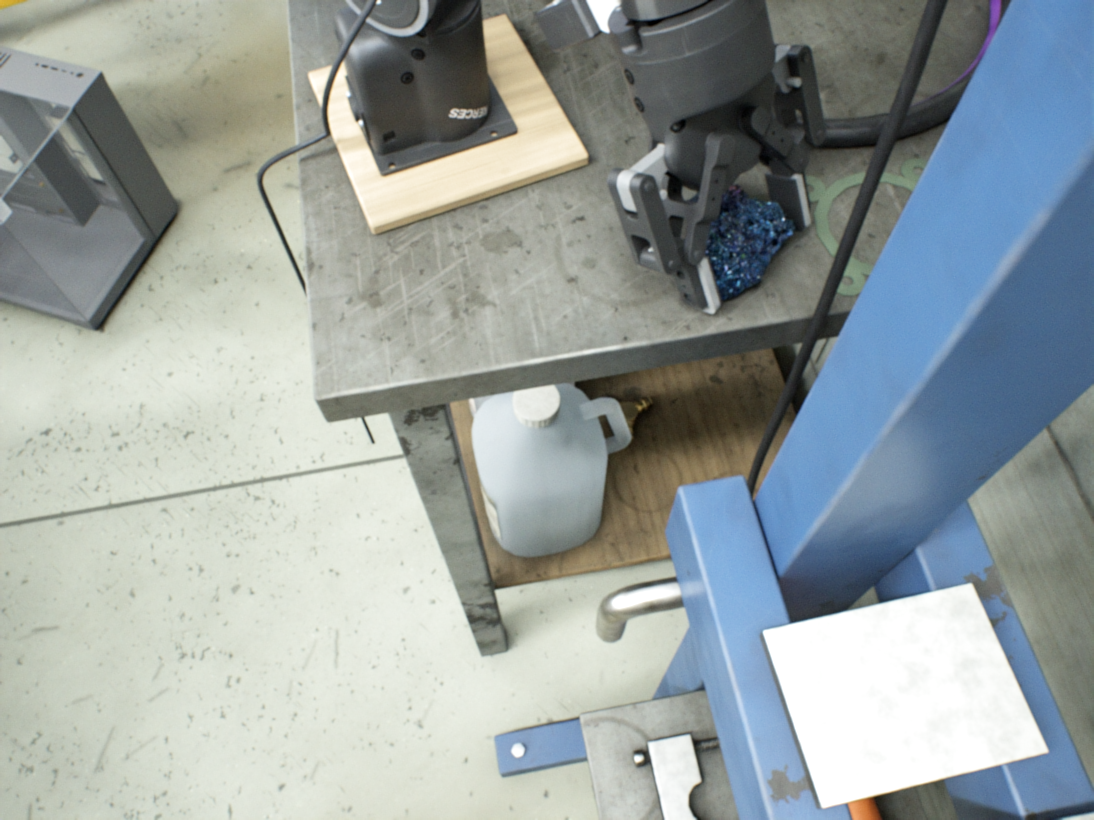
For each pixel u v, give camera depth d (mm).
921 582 505
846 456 376
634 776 786
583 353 512
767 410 1221
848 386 362
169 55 1865
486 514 1159
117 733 1233
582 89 610
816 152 579
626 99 605
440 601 1310
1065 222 229
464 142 571
